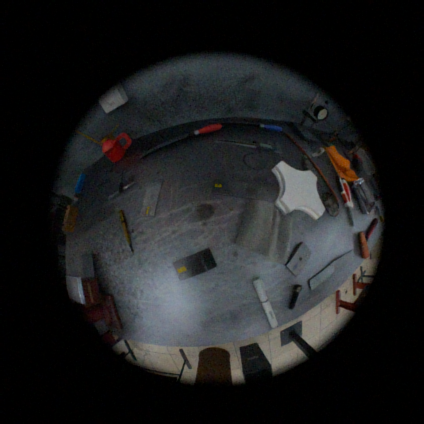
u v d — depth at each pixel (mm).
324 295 167
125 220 228
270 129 313
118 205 240
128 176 267
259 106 302
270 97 257
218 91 238
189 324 165
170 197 242
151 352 668
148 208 229
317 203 215
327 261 193
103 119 185
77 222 227
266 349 704
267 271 196
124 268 195
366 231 207
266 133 316
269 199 239
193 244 213
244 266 200
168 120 308
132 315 162
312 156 288
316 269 190
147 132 325
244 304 178
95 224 219
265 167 266
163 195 244
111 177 271
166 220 227
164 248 210
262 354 549
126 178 265
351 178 241
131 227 223
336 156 279
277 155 282
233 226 222
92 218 231
